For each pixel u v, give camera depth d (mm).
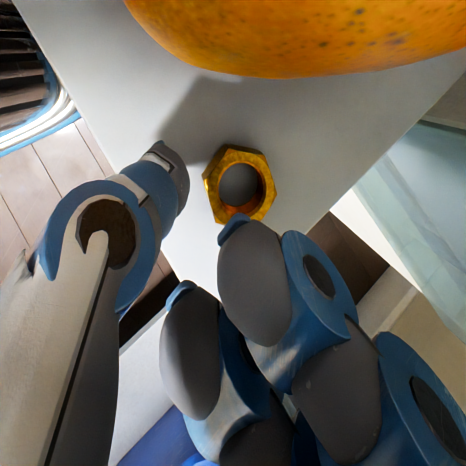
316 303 58
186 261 111
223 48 62
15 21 632
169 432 552
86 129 880
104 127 117
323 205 124
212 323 71
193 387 63
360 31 50
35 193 824
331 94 135
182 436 531
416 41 54
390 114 138
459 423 52
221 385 64
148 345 613
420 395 52
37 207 817
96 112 118
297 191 123
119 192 69
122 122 118
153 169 84
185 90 125
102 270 52
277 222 119
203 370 64
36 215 813
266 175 115
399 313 817
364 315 857
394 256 412
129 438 576
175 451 516
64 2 125
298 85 134
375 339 58
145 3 65
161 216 76
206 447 63
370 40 52
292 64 62
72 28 123
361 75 140
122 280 53
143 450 553
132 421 582
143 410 589
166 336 70
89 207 61
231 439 61
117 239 58
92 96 119
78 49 122
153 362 609
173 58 127
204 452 64
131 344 611
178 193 87
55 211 57
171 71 126
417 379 54
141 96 122
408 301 828
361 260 924
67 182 842
